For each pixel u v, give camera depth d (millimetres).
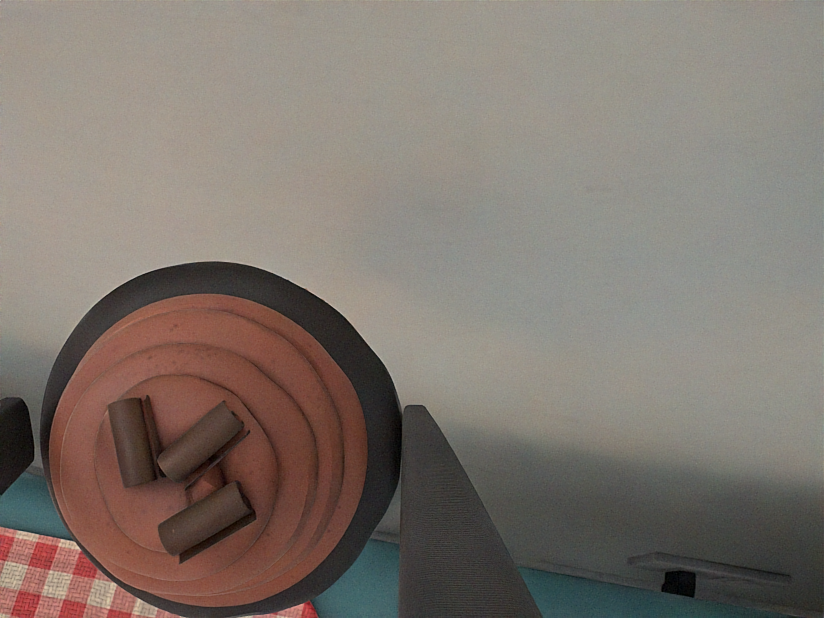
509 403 287
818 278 159
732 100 114
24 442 123
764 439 272
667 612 257
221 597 123
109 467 102
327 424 113
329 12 112
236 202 174
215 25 119
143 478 98
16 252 230
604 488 405
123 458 99
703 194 138
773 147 122
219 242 196
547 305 196
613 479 380
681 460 321
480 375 261
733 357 206
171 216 187
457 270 186
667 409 259
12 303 281
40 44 132
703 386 232
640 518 473
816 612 836
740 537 474
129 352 111
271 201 170
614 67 112
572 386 254
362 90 128
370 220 170
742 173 130
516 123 129
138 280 125
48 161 171
